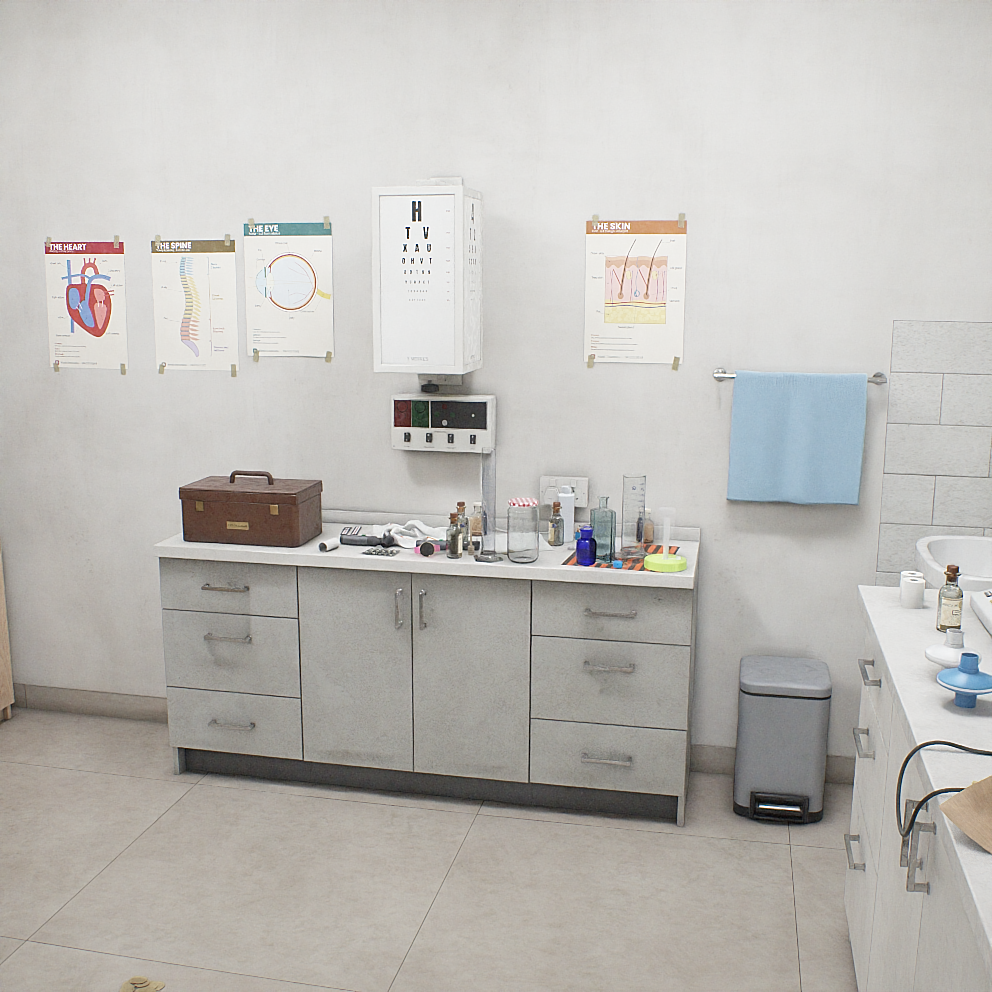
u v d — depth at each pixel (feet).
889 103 10.322
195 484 11.355
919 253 10.514
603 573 10.239
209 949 8.659
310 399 12.051
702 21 10.528
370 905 9.318
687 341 11.118
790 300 10.840
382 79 11.256
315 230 11.682
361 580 10.835
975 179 10.289
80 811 10.907
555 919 9.125
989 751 5.280
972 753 5.308
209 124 11.716
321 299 11.809
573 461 11.582
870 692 7.901
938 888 5.109
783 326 10.899
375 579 10.803
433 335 10.529
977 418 10.681
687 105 10.700
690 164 10.797
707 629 11.617
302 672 11.152
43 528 13.038
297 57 11.391
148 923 9.000
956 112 10.215
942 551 10.144
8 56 12.042
